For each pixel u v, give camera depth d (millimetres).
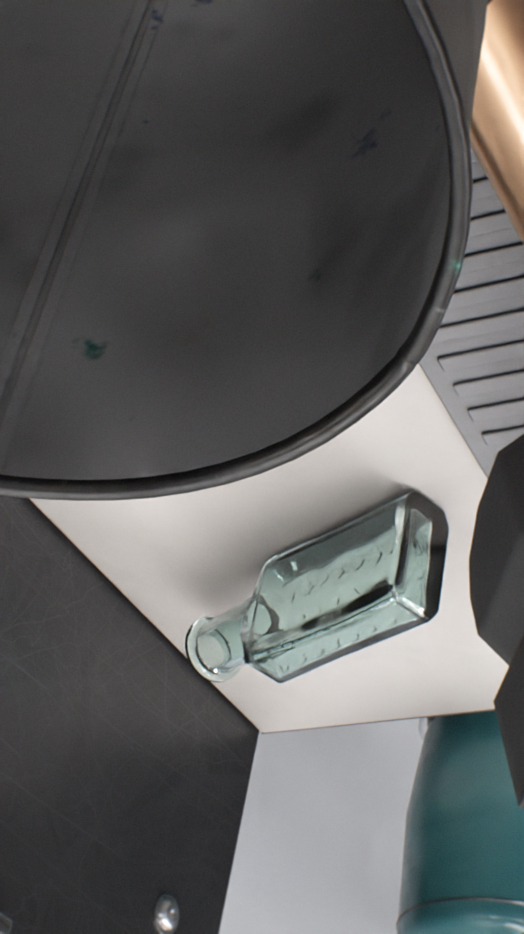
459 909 572
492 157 331
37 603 543
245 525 534
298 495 514
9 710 519
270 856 706
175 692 611
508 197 341
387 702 618
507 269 408
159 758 593
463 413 459
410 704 616
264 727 655
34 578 544
